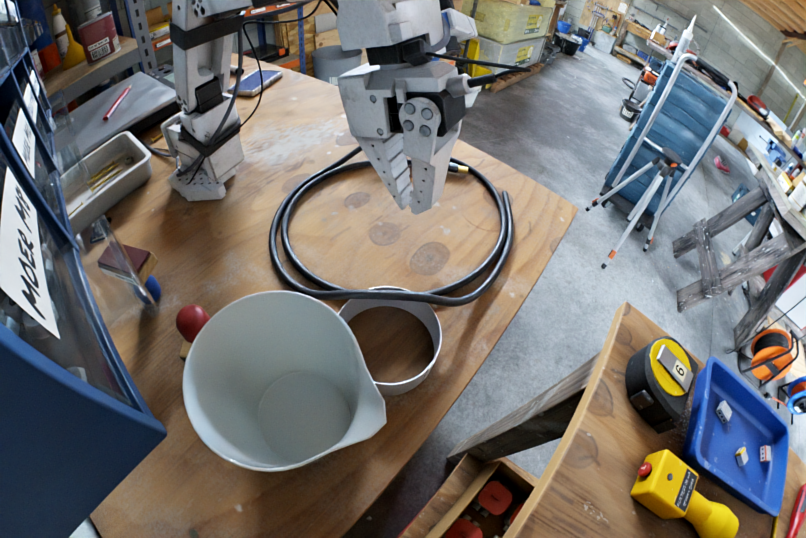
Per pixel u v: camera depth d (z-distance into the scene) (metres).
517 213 0.381
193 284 0.284
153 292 0.255
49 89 0.439
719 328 1.374
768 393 1.099
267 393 0.235
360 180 0.386
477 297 0.297
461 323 0.290
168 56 1.294
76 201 0.331
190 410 0.134
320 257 0.317
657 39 2.212
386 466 0.217
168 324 0.258
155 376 0.229
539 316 1.321
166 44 0.966
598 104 2.891
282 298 0.180
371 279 0.308
